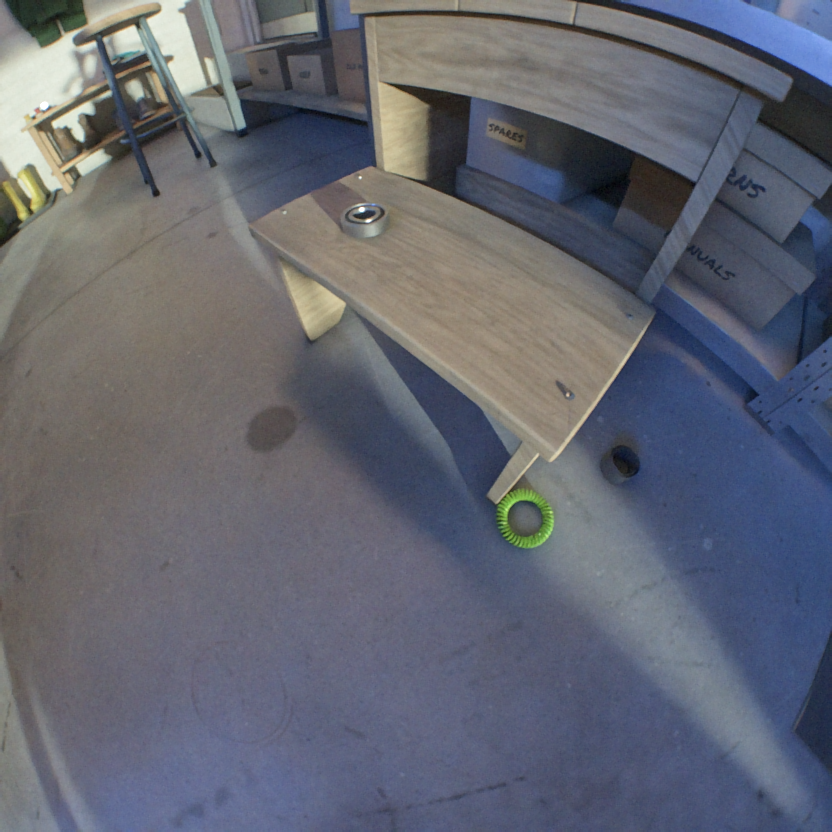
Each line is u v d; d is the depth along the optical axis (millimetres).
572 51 169
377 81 304
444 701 309
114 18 406
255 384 508
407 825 236
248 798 244
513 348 252
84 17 683
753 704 256
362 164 886
